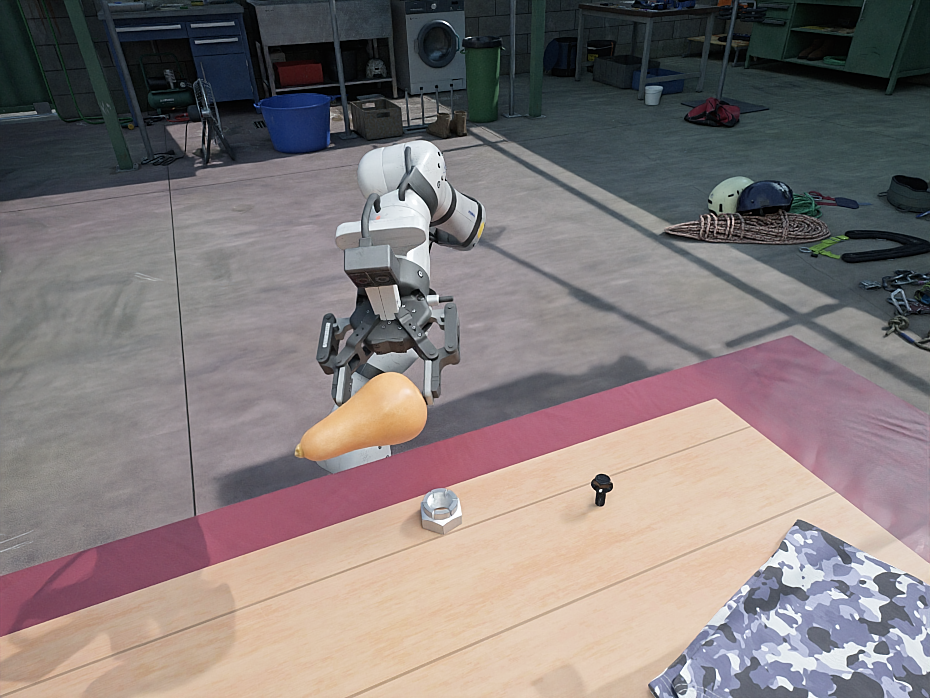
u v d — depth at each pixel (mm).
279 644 614
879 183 3778
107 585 681
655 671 582
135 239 3351
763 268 2871
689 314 2540
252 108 6026
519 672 584
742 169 4082
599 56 7041
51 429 2030
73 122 5672
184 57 5921
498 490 777
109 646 618
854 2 5794
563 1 7060
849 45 6592
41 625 640
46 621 647
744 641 588
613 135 4878
